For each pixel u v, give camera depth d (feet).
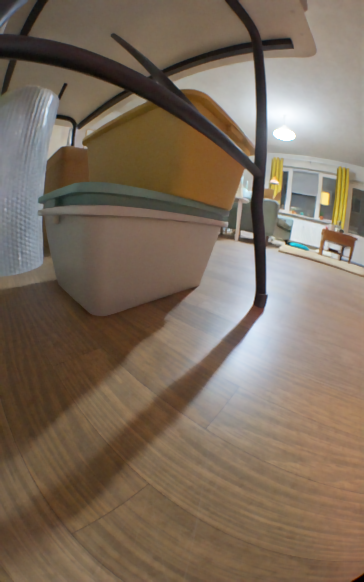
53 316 0.849
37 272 1.417
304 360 0.724
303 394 0.534
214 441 0.391
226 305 1.242
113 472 0.282
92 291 0.838
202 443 0.385
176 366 0.667
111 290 0.883
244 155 0.747
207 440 0.394
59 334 0.729
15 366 0.495
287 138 8.192
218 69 4.915
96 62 0.195
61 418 0.383
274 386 0.584
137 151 0.906
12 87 0.921
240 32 0.549
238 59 0.918
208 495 0.248
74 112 2.048
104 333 0.799
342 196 10.165
